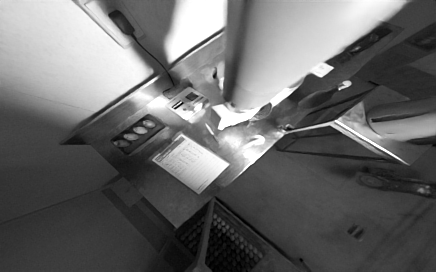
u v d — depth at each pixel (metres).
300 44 0.064
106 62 0.310
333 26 0.054
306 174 1.168
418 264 0.951
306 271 0.981
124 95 0.424
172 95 0.463
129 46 0.290
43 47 0.226
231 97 0.144
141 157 0.407
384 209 1.057
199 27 0.404
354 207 1.075
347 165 1.167
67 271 0.524
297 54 0.070
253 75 0.095
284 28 0.058
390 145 0.374
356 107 0.412
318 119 1.301
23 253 0.497
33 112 0.294
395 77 1.200
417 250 0.973
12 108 0.264
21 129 0.305
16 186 0.431
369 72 1.291
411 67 1.078
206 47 0.425
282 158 1.220
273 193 1.143
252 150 0.391
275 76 0.091
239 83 0.112
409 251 0.975
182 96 0.402
